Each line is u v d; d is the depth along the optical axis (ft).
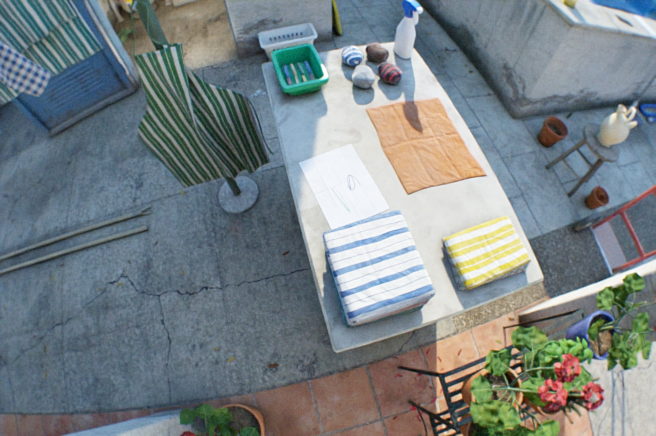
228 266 5.392
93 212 5.914
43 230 5.773
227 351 4.804
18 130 7.268
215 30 8.381
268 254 5.468
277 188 5.996
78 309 5.057
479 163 3.054
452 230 2.763
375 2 8.834
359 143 3.169
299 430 4.294
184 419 3.046
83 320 4.972
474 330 4.834
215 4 9.139
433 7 8.213
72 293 5.185
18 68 1.909
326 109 3.371
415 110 3.351
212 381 4.603
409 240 2.322
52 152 6.724
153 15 2.413
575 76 5.493
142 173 6.262
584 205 5.728
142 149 6.538
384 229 2.362
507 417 1.723
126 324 4.965
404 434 4.219
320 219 2.834
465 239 2.596
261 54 7.724
